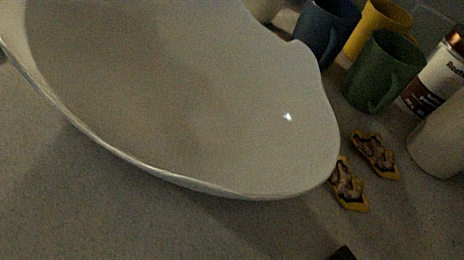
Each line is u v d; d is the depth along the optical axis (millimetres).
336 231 275
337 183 309
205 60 346
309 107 301
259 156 287
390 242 287
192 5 342
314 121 291
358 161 347
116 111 266
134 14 333
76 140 249
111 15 321
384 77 365
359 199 303
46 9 266
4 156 222
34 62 217
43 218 204
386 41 415
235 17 339
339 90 431
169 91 309
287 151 286
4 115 242
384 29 399
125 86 294
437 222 325
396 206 320
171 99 303
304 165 262
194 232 232
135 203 231
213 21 345
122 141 230
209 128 295
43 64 229
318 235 266
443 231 319
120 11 326
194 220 238
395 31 443
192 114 299
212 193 183
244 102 329
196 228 234
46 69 229
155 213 231
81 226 209
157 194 242
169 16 343
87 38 299
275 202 274
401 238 295
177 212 238
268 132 307
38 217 204
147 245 215
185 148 270
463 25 418
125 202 229
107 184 234
